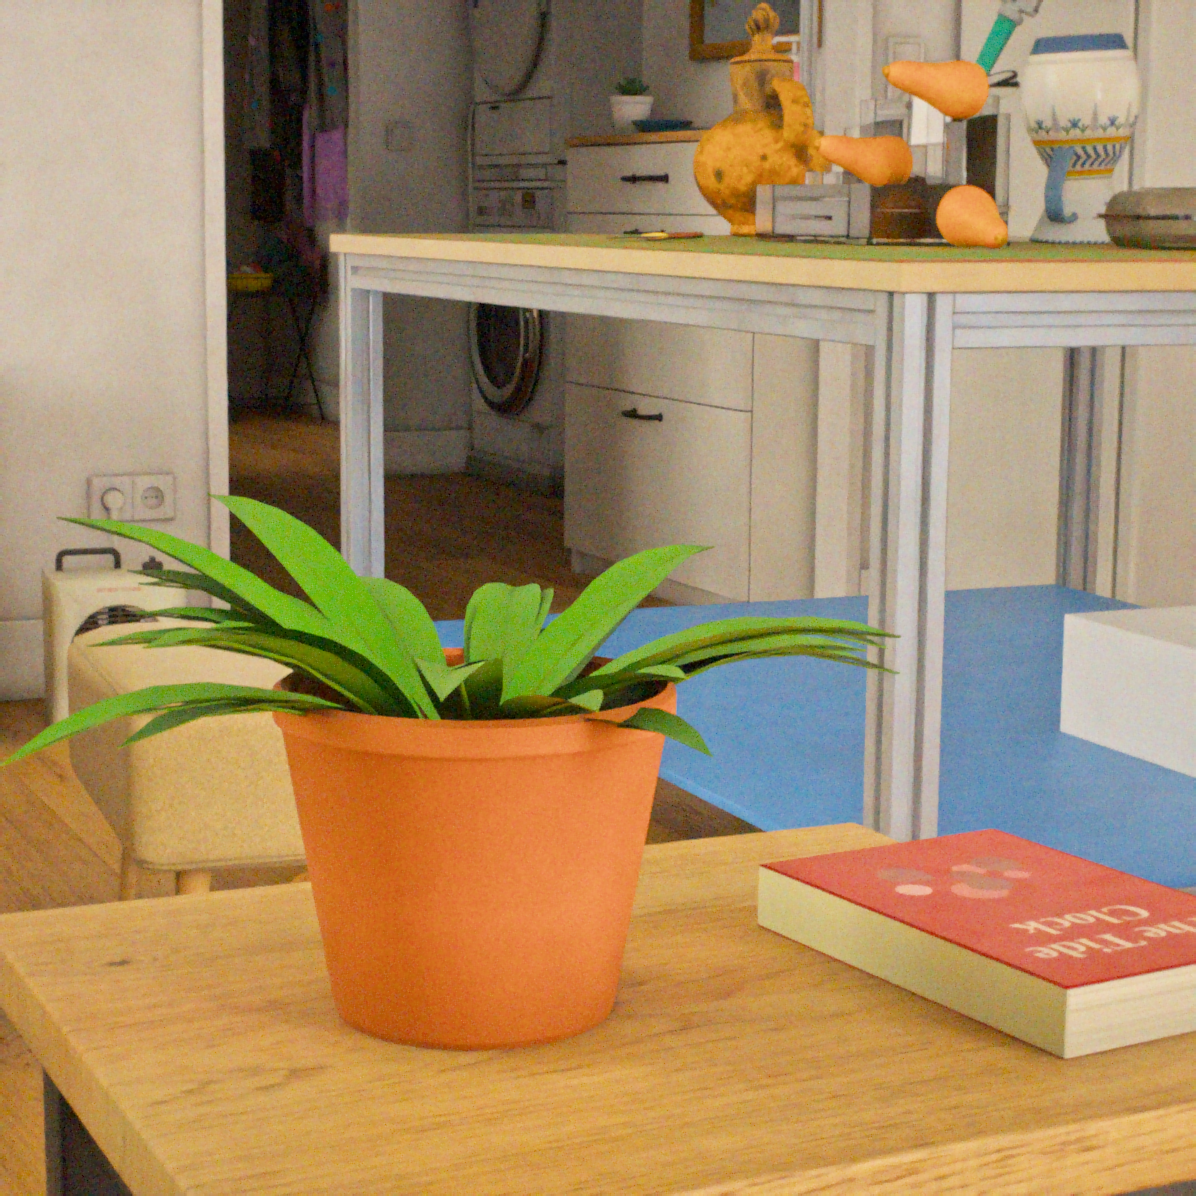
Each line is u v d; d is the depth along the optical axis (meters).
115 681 2.714
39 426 4.281
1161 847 2.452
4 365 4.241
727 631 0.873
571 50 7.180
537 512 6.998
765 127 3.466
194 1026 0.903
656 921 1.040
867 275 2.175
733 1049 0.884
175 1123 0.808
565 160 7.228
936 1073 0.861
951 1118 0.818
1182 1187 0.873
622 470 5.534
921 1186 0.792
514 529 6.632
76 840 3.384
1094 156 3.147
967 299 2.164
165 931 1.020
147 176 4.295
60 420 4.295
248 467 8.115
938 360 2.162
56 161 4.227
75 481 4.321
